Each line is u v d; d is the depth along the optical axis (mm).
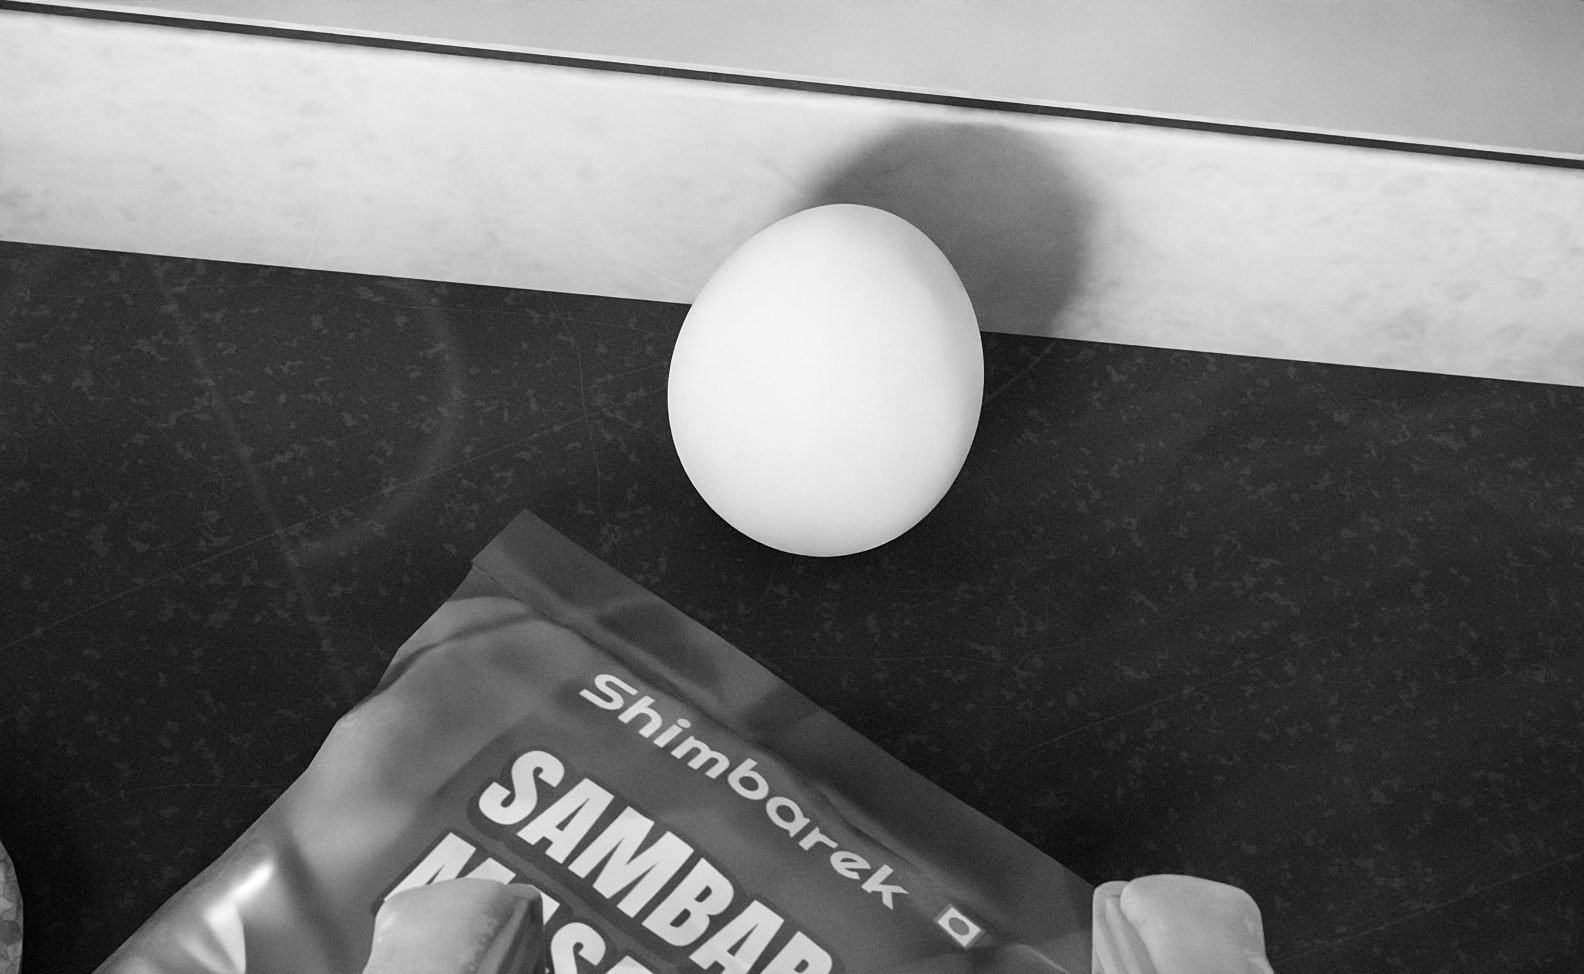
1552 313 504
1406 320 505
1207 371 508
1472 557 495
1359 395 510
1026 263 494
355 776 426
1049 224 487
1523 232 489
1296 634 482
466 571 466
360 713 437
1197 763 466
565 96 464
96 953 423
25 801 434
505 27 459
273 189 479
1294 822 463
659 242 489
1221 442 501
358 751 431
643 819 426
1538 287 499
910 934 425
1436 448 506
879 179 479
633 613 456
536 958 286
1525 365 514
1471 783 471
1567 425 513
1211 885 287
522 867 417
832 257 437
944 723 464
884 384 439
